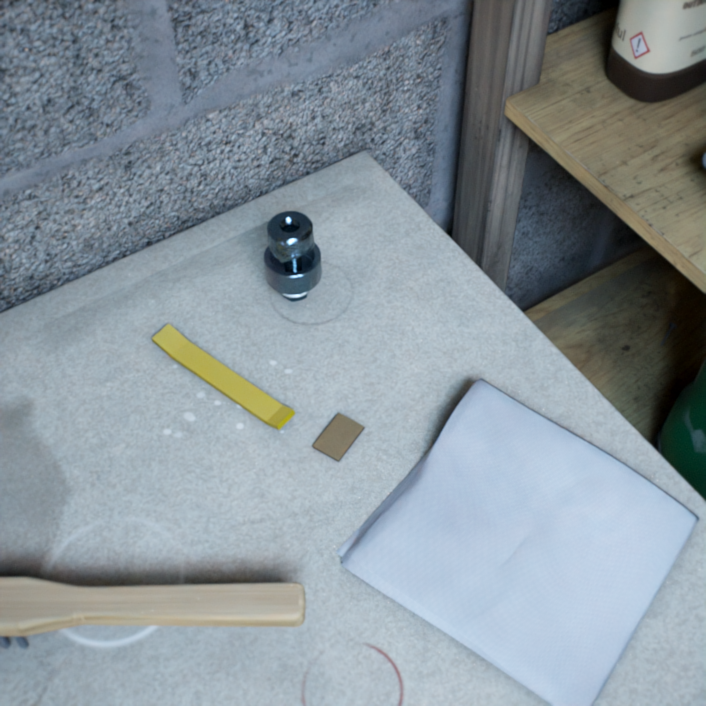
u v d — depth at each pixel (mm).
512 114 778
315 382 694
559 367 700
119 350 712
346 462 657
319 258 709
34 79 625
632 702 565
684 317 1110
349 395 688
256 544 623
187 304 736
